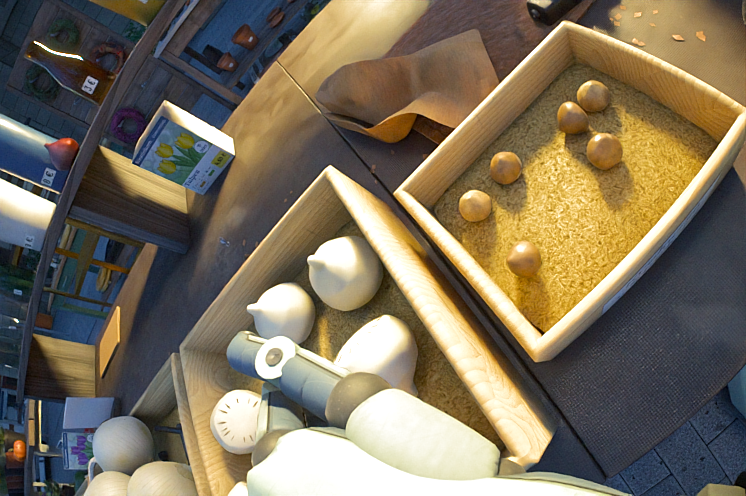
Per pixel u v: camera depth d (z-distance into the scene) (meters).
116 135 2.192
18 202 0.416
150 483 0.243
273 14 2.325
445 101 0.293
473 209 0.216
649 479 0.559
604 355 0.178
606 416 0.165
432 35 0.359
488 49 0.303
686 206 0.128
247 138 0.561
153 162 0.506
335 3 0.559
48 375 0.673
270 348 0.095
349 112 0.340
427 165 0.232
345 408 0.073
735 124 0.117
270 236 0.272
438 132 0.308
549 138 0.213
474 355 0.163
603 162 0.175
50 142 0.391
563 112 0.192
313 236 0.292
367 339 0.185
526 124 0.229
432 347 0.214
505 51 0.290
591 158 0.179
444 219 0.249
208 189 0.595
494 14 0.313
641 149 0.173
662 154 0.164
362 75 0.305
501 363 0.190
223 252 0.483
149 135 0.469
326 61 0.489
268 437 0.069
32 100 1.688
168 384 0.349
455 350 0.155
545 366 0.198
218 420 0.241
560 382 0.189
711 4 0.173
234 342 0.102
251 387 0.302
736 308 0.135
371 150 0.359
